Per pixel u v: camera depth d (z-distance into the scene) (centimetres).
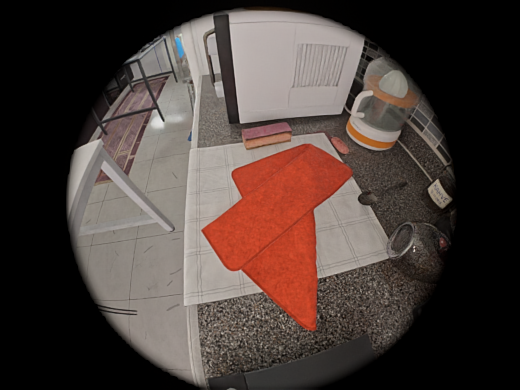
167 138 189.5
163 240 123.0
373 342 20.8
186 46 62.8
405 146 43.4
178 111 222.6
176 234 125.7
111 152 179.6
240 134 46.2
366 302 24.1
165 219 115.4
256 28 28.8
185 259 27.8
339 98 45.3
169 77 300.5
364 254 28.1
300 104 45.1
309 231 29.6
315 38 31.7
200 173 38.2
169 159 170.0
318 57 35.4
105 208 138.3
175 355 83.9
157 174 159.0
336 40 32.2
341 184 36.0
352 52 34.8
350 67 38.1
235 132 46.7
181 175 157.7
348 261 27.6
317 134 45.9
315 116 51.1
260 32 29.6
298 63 36.1
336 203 33.8
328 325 22.7
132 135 195.6
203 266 27.3
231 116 44.4
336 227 31.0
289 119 50.1
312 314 22.3
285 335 22.1
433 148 36.0
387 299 24.1
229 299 24.8
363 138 41.0
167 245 121.0
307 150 39.2
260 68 35.8
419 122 38.6
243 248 28.5
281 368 18.2
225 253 28.1
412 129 40.3
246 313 23.8
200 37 61.1
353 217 32.0
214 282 26.0
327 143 43.8
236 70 35.2
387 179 37.4
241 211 32.0
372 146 41.1
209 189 35.9
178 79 290.6
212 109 53.9
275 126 42.1
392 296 24.2
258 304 24.4
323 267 27.2
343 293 25.0
